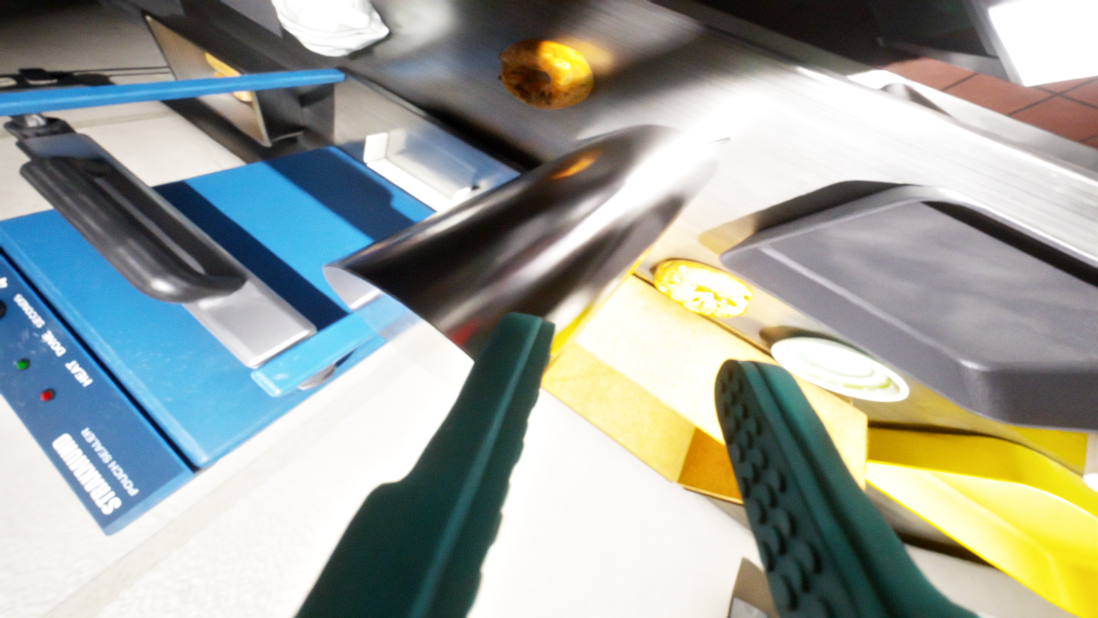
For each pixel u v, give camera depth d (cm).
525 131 36.7
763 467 5.2
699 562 39.2
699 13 82.2
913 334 26.7
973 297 23.4
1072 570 31.2
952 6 56.2
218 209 41.8
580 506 40.2
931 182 21.2
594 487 42.0
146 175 58.6
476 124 40.2
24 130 27.6
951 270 23.1
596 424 41.2
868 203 20.8
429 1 33.2
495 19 30.6
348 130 51.9
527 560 35.6
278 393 16.8
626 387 45.7
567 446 44.6
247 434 27.2
